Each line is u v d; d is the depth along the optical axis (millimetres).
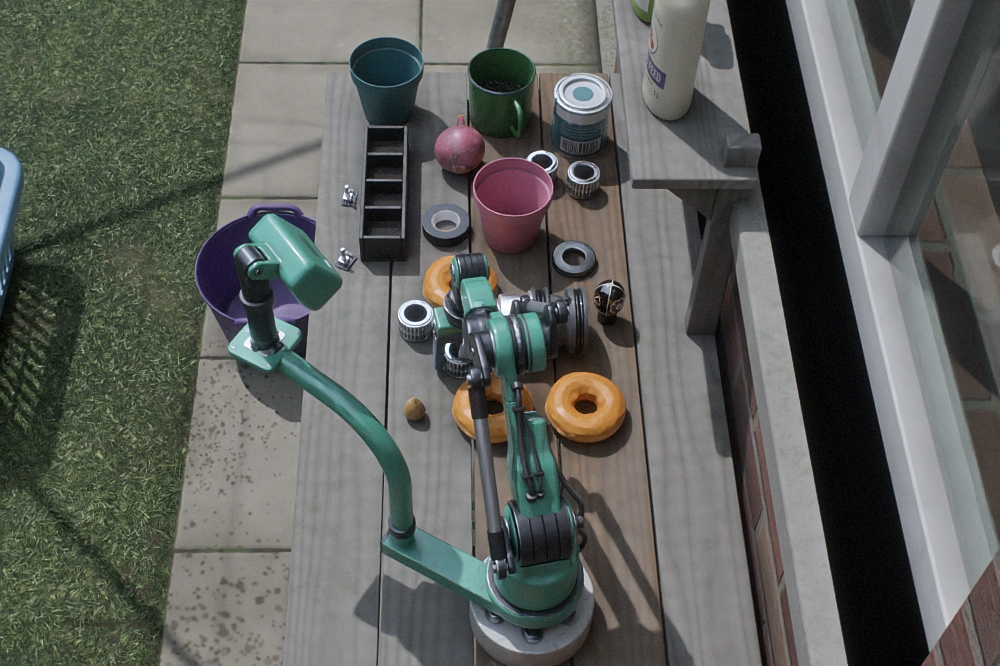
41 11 3506
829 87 1705
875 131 1490
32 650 2486
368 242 1913
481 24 3526
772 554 1623
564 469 1752
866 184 1522
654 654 1607
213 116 3302
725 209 1681
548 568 1473
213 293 2877
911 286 1519
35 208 3112
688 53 1577
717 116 1672
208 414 2797
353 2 3562
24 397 2809
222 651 2495
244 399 2822
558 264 1938
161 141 3248
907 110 1403
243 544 2625
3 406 2794
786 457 1454
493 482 1404
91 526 2639
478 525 1701
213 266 2870
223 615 2533
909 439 1400
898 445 1414
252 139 3260
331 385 1448
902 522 1402
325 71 3405
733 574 1671
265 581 2580
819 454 1457
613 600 1646
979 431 1480
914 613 1351
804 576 1371
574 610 1576
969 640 1007
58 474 2703
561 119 2026
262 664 2483
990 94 2524
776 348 1538
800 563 1380
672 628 1627
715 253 1747
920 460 1385
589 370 1845
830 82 1710
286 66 3412
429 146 2083
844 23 1777
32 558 2595
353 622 1619
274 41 3465
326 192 2022
